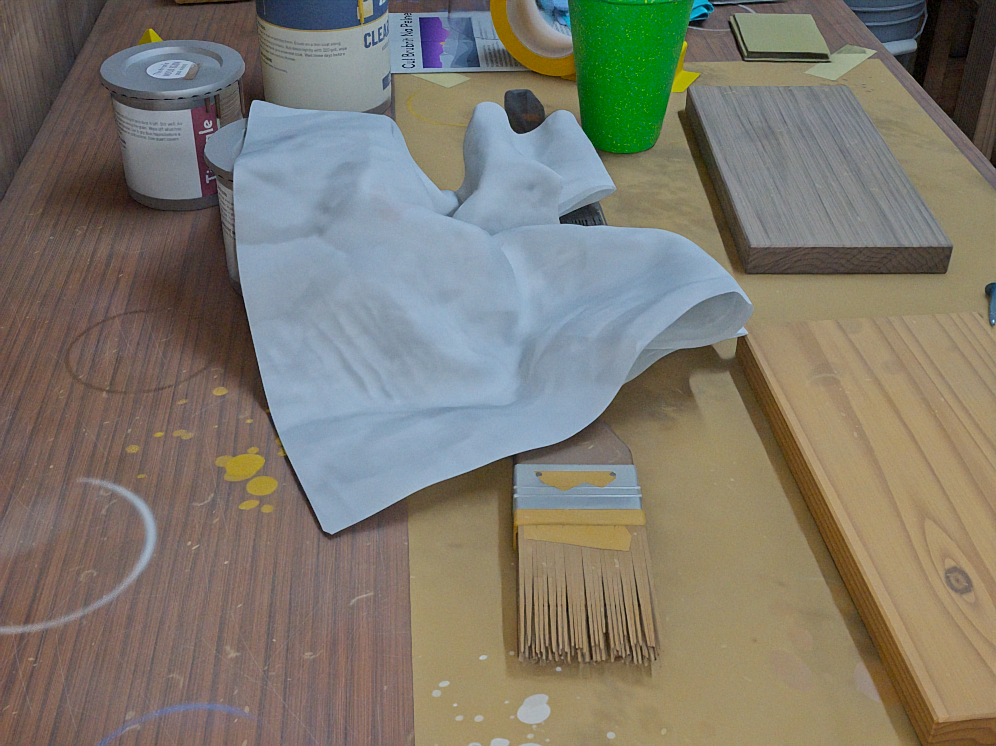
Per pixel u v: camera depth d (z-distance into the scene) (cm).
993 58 200.1
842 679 45.0
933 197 76.0
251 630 46.6
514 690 44.4
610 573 47.2
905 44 209.8
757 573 49.4
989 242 71.5
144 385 59.2
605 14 74.3
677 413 57.9
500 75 91.1
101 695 44.0
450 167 78.6
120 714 43.4
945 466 52.1
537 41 91.5
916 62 248.6
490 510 52.2
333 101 82.4
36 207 73.7
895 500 50.3
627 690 44.5
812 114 81.5
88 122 83.6
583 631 45.2
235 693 44.2
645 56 75.8
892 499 50.3
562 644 45.0
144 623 46.9
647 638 45.0
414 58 93.2
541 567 47.4
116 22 99.2
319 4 78.7
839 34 98.9
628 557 47.9
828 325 60.8
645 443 56.0
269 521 51.6
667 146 81.5
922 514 49.6
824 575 49.3
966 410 55.3
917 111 86.6
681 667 45.4
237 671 45.0
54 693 44.1
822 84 90.4
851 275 68.3
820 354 58.8
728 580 49.0
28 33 85.8
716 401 58.7
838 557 49.3
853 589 47.9
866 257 67.8
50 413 57.4
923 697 42.2
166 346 62.0
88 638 46.2
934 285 67.5
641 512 49.9
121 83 69.8
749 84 90.2
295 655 45.7
